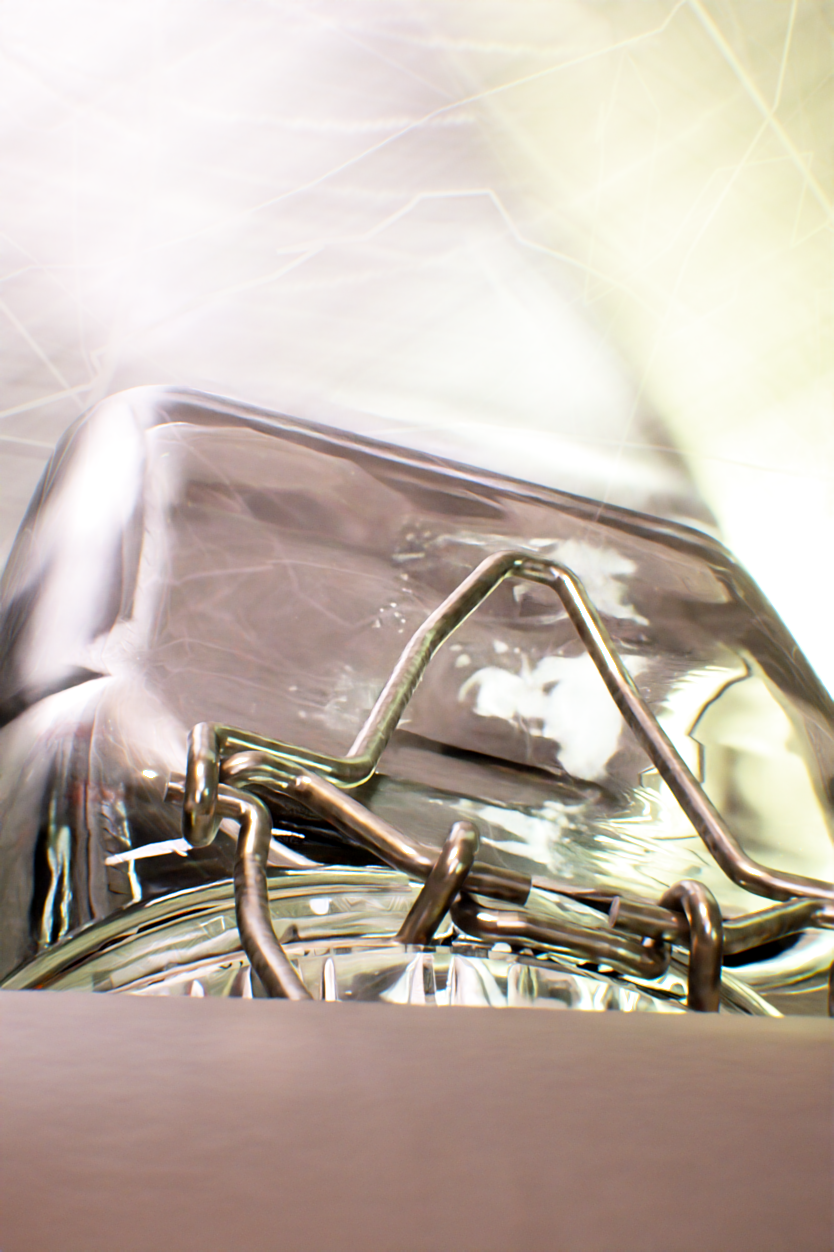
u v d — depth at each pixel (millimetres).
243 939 112
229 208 198
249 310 201
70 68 193
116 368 202
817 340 204
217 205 198
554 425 205
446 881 116
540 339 203
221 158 196
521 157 197
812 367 204
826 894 128
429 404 204
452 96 195
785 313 203
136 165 196
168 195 197
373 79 195
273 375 203
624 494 208
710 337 203
